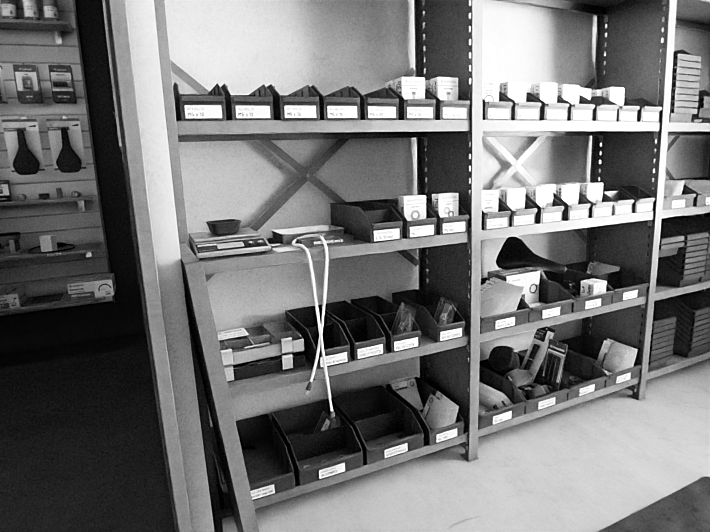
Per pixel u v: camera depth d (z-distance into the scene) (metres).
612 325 2.159
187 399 1.013
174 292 0.966
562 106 1.588
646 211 1.869
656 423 1.870
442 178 1.669
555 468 1.632
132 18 0.854
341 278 1.760
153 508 1.515
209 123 1.162
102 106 2.902
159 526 1.435
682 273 2.048
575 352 2.078
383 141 1.737
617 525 1.342
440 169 1.673
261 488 1.379
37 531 1.421
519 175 2.022
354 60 1.641
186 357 0.998
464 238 1.533
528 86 1.654
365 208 1.566
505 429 1.889
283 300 1.682
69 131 2.739
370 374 1.882
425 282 1.853
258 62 1.513
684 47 2.324
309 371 1.386
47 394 2.349
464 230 1.525
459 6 1.472
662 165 1.860
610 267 2.078
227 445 0.977
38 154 2.710
